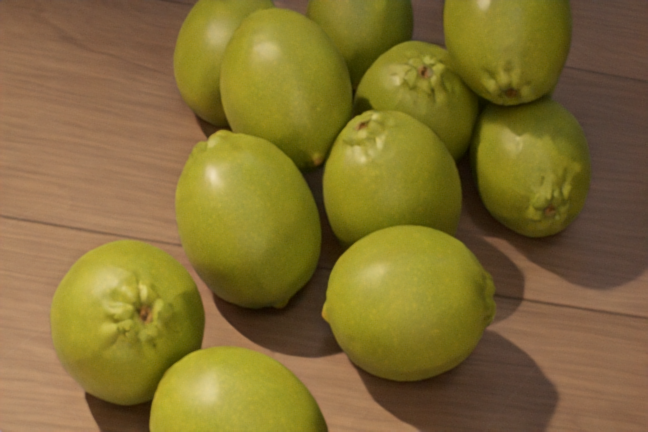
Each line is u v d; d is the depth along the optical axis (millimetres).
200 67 597
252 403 433
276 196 519
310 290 561
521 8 549
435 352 497
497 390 533
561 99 688
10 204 574
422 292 492
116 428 493
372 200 534
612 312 576
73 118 623
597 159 655
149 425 497
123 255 469
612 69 716
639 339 565
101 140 614
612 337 564
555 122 573
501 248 597
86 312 459
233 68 554
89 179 593
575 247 604
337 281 507
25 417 491
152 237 572
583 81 704
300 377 525
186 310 468
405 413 518
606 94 698
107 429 492
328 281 567
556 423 524
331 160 547
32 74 644
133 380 462
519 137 569
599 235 612
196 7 616
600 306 577
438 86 571
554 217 572
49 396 500
